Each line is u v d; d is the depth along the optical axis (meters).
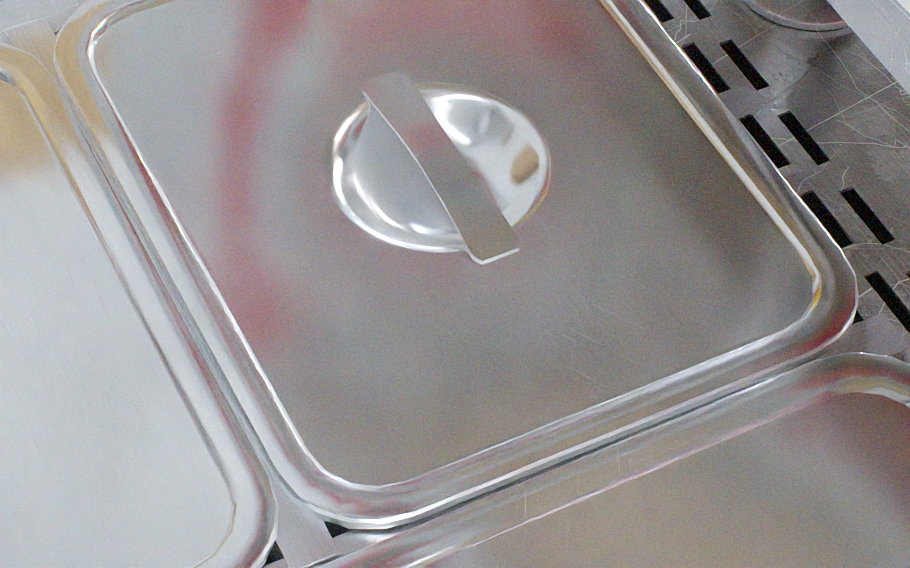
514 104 1.108
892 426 0.983
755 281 1.036
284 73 1.118
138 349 1.002
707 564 0.936
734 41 1.144
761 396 0.988
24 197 1.061
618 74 1.123
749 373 0.996
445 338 1.010
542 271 1.037
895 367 1.000
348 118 1.099
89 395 0.986
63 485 0.954
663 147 1.090
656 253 1.046
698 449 0.973
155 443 0.969
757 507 0.955
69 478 0.957
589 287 1.031
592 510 0.952
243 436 0.967
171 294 1.025
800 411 0.988
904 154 1.095
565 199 1.067
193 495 0.952
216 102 1.104
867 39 0.733
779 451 0.974
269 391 0.984
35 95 1.100
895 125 1.107
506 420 0.980
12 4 1.152
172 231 1.043
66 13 1.148
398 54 1.129
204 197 1.063
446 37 1.138
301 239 1.047
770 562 0.937
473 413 0.983
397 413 0.982
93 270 1.032
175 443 0.969
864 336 1.018
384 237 1.049
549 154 1.086
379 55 1.128
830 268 1.037
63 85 1.108
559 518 0.949
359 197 1.080
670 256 1.045
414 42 1.135
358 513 0.942
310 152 1.083
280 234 1.048
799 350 1.005
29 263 1.034
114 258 1.033
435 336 1.010
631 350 1.007
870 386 0.995
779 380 0.994
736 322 1.019
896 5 0.713
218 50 1.128
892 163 1.091
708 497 0.958
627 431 0.977
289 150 1.084
